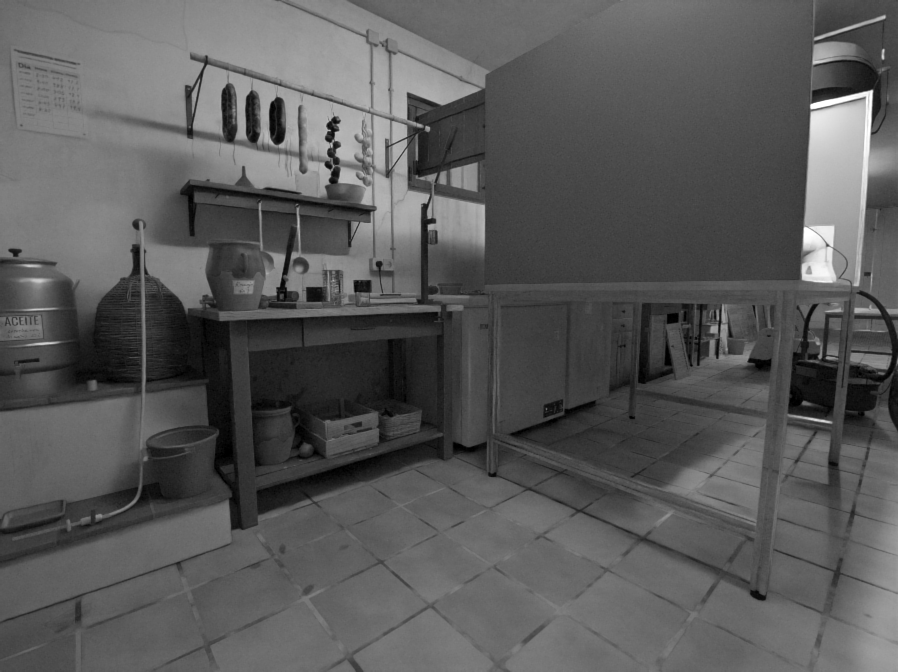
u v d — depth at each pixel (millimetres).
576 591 1220
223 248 1445
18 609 1078
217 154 1890
